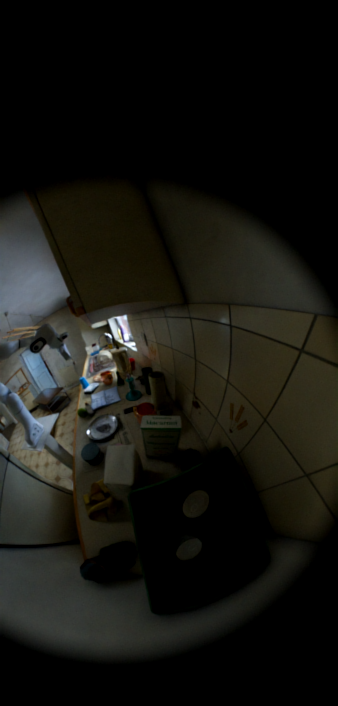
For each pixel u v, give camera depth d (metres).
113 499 0.320
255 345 0.054
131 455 0.275
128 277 0.122
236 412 0.181
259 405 0.091
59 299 1.190
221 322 0.107
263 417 0.083
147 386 0.681
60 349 0.509
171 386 0.599
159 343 0.507
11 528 0.170
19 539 0.156
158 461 0.429
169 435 0.314
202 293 0.091
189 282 0.091
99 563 0.118
